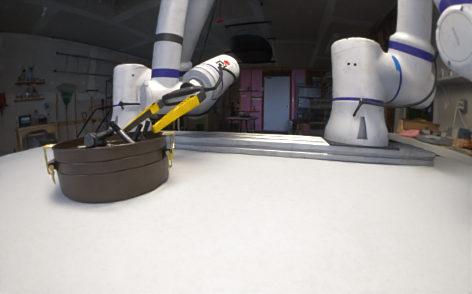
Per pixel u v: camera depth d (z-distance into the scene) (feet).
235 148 1.652
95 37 8.569
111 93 12.099
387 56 1.179
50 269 0.232
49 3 3.316
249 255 0.436
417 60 1.012
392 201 0.648
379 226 0.493
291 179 1.009
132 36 10.048
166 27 1.376
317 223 0.570
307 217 0.613
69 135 9.099
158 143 0.852
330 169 1.179
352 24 8.087
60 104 8.099
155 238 0.479
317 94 19.588
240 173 1.117
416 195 0.658
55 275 0.224
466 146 1.886
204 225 0.572
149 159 0.787
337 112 1.467
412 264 0.284
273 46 13.955
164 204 0.697
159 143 0.863
